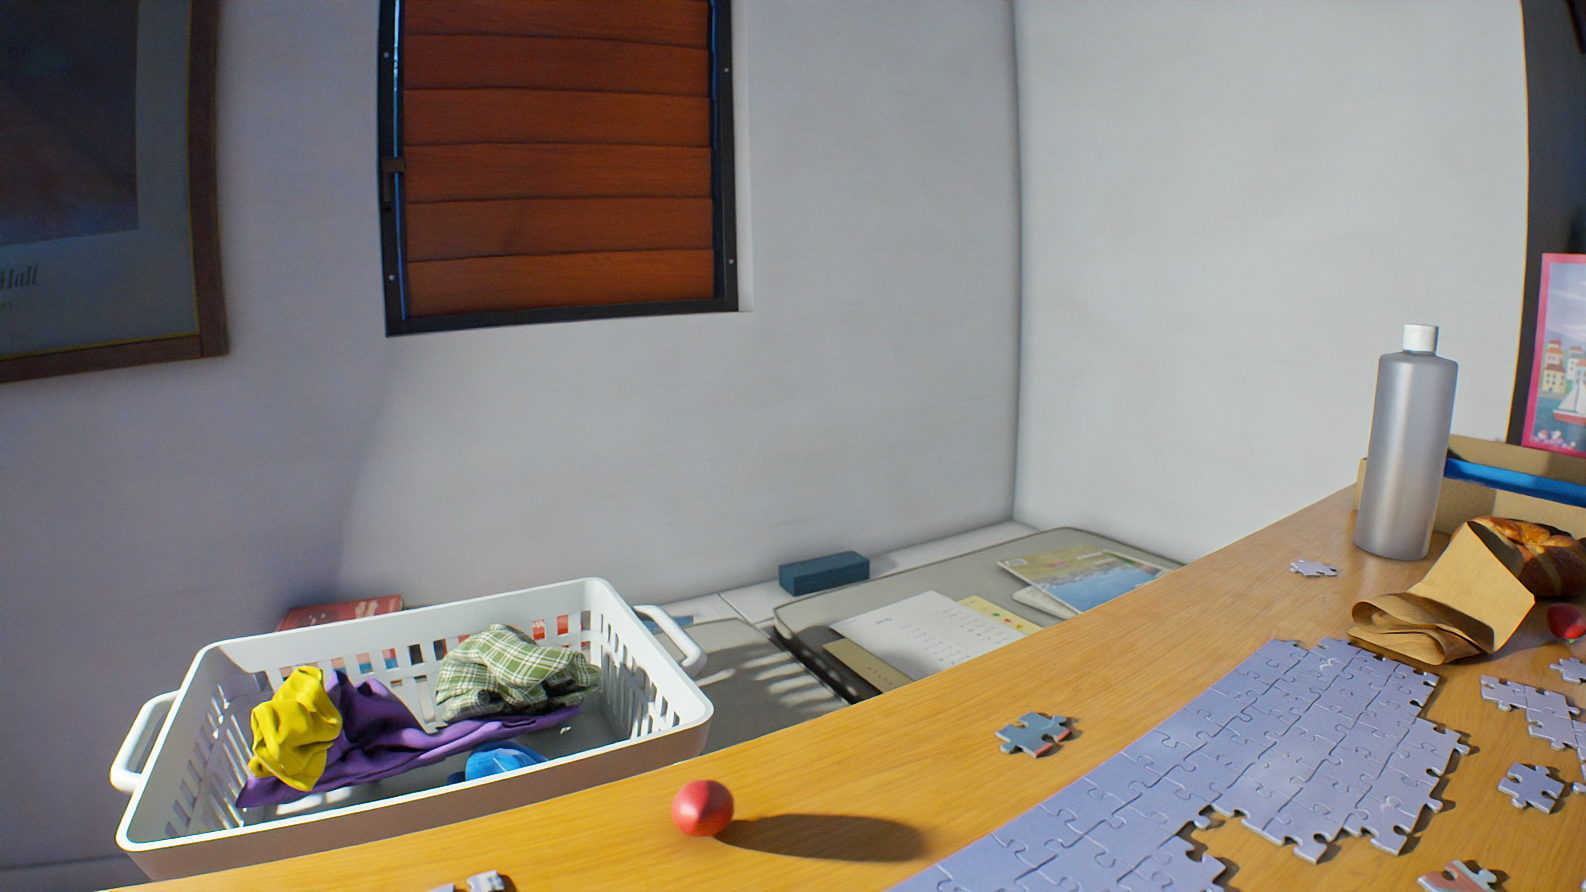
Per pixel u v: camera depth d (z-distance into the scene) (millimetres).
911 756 288
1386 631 324
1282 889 184
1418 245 763
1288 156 918
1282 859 197
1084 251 1326
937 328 1401
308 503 922
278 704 500
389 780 649
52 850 757
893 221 1309
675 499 1201
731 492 1248
